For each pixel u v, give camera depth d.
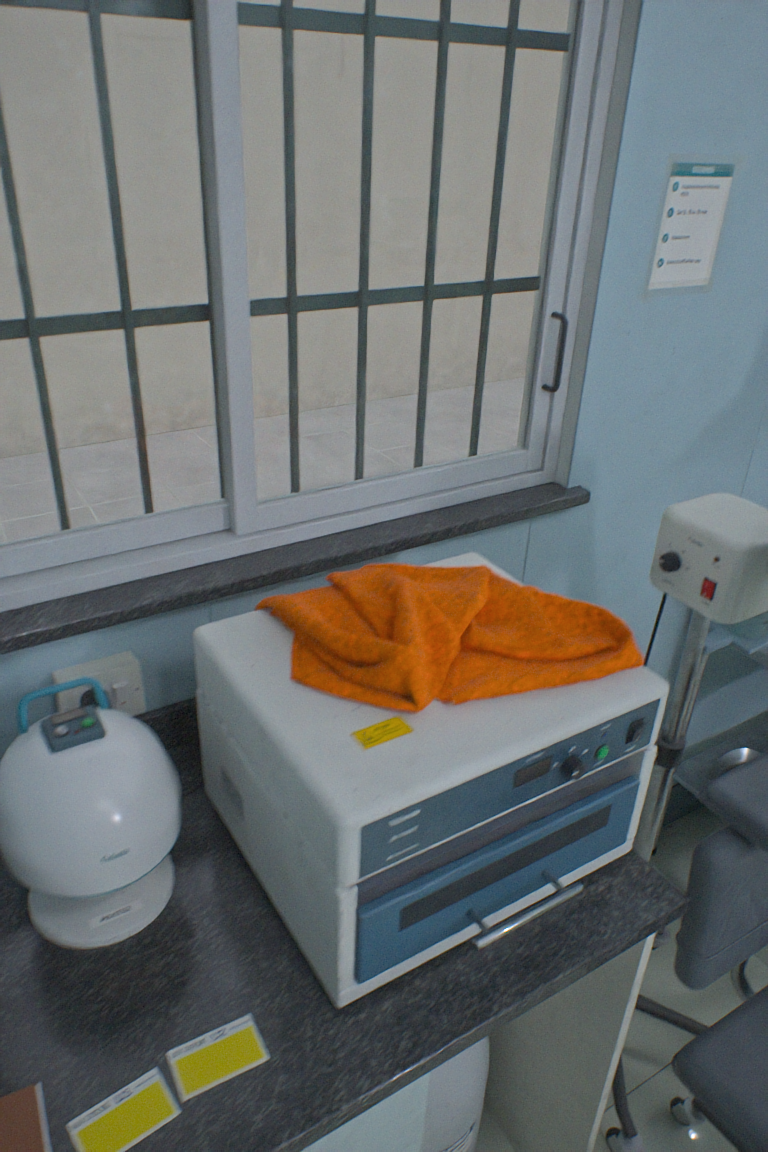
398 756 0.846
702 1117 1.596
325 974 0.908
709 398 1.626
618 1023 1.218
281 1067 0.857
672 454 1.642
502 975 0.957
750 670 2.217
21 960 0.951
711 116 1.321
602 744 0.945
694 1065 1.261
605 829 1.031
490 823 1.093
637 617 1.826
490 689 0.924
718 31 1.256
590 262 1.356
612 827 1.039
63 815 0.858
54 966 0.946
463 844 1.061
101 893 0.886
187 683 1.263
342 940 0.845
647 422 1.561
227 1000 0.918
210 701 1.040
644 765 1.022
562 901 0.958
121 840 0.875
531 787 0.906
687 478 1.702
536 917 0.941
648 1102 1.686
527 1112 1.517
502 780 0.871
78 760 0.889
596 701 0.937
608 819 1.021
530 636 1.001
